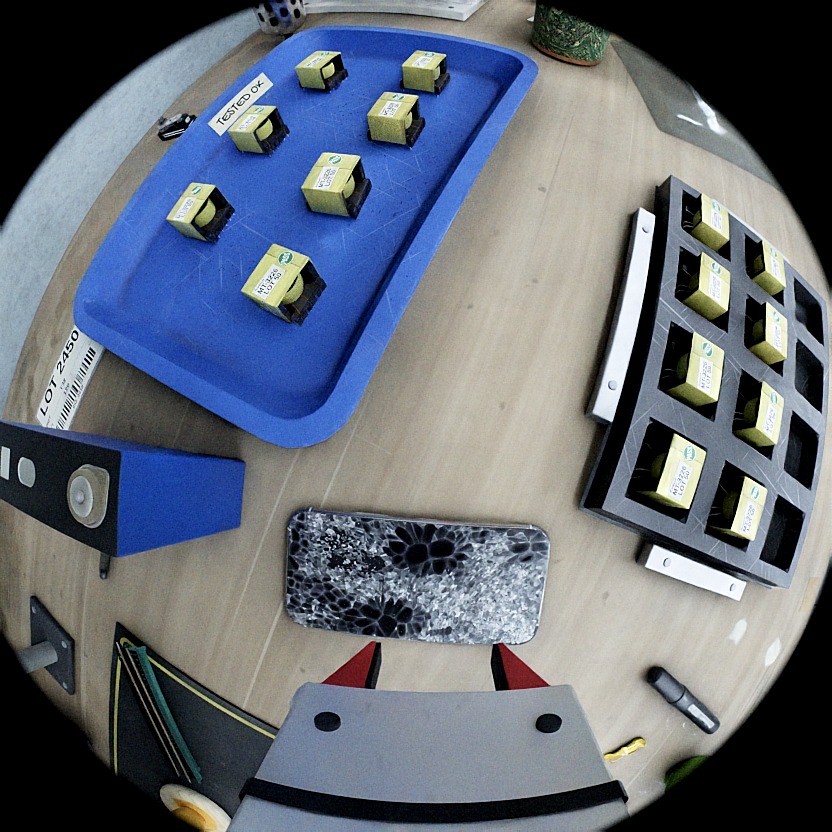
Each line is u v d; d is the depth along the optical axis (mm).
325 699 81
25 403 248
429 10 255
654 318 194
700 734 176
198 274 238
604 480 194
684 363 183
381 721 74
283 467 222
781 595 183
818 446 171
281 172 243
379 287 224
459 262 227
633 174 226
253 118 212
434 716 75
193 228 211
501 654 130
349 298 227
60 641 214
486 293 223
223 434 227
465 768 57
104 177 274
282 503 220
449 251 228
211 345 231
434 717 75
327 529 209
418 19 265
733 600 189
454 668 203
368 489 217
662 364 189
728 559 173
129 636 216
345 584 205
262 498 221
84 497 111
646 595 198
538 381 216
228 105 233
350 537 208
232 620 215
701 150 225
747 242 197
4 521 239
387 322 192
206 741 203
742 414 188
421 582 202
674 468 170
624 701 189
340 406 190
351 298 227
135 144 285
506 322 221
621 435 193
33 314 270
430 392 220
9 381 264
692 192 198
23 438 123
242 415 193
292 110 251
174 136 261
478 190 231
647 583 198
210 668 212
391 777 55
